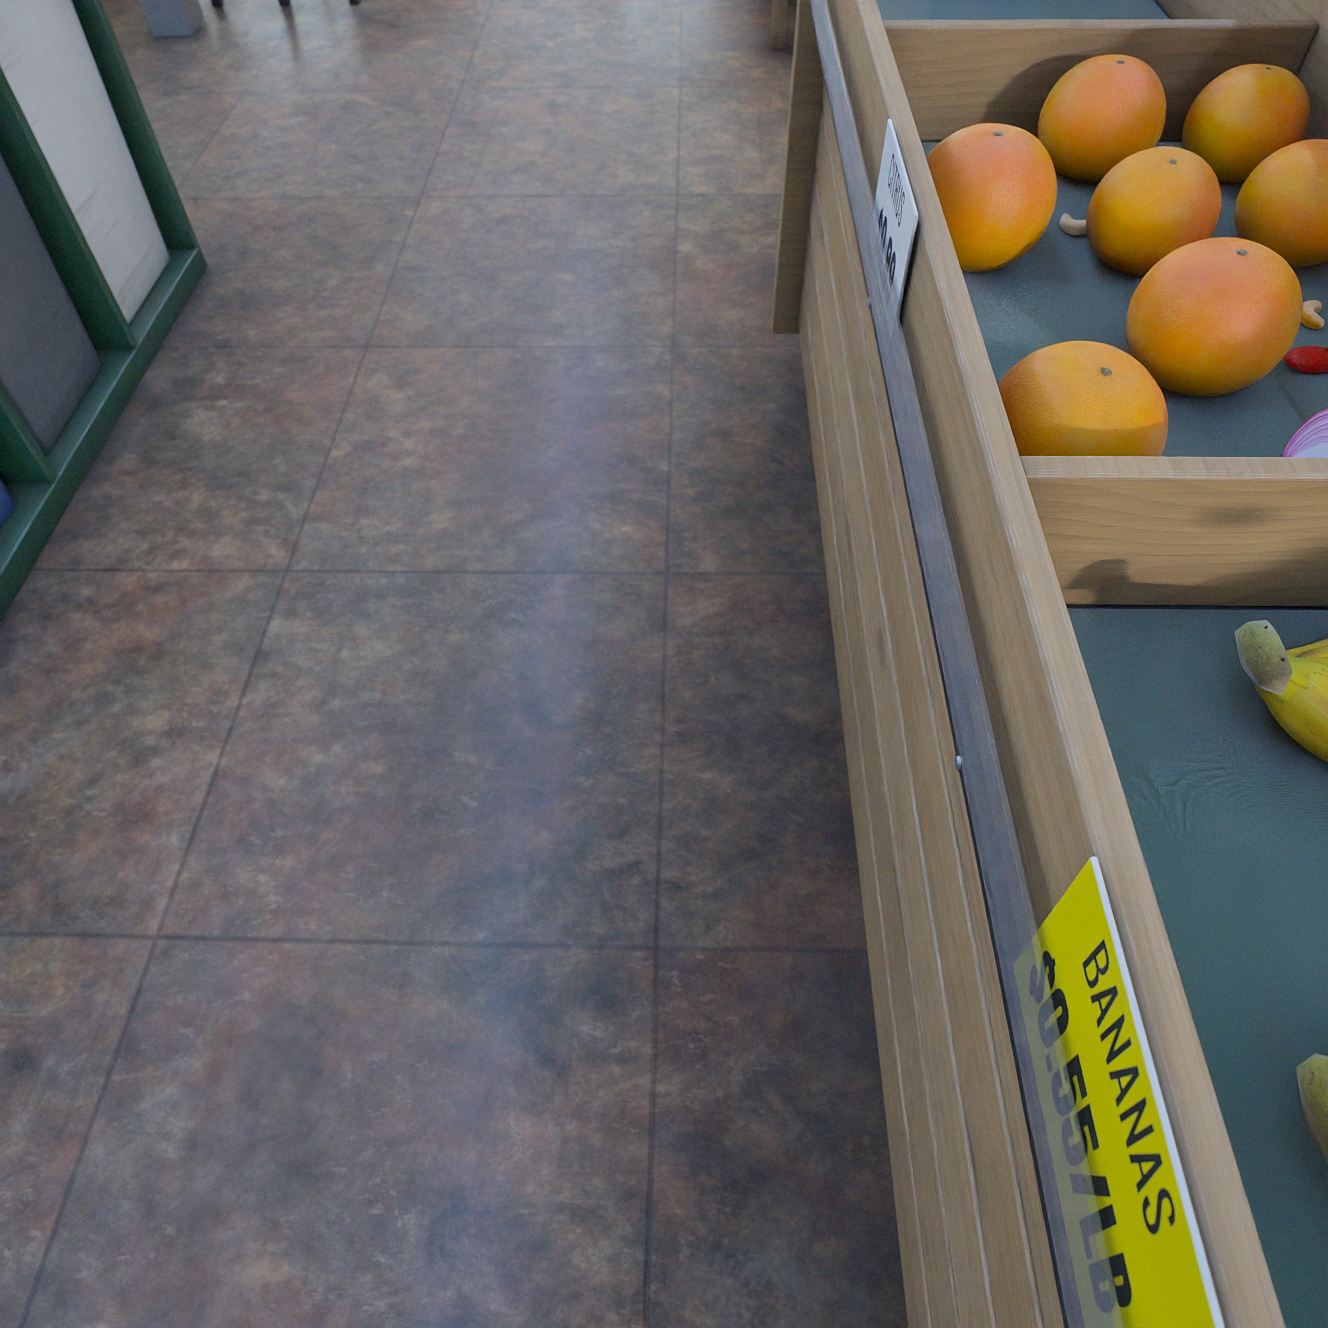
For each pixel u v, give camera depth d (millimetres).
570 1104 1055
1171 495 491
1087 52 857
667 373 1861
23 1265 968
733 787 1296
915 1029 812
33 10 1589
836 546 1282
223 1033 1108
